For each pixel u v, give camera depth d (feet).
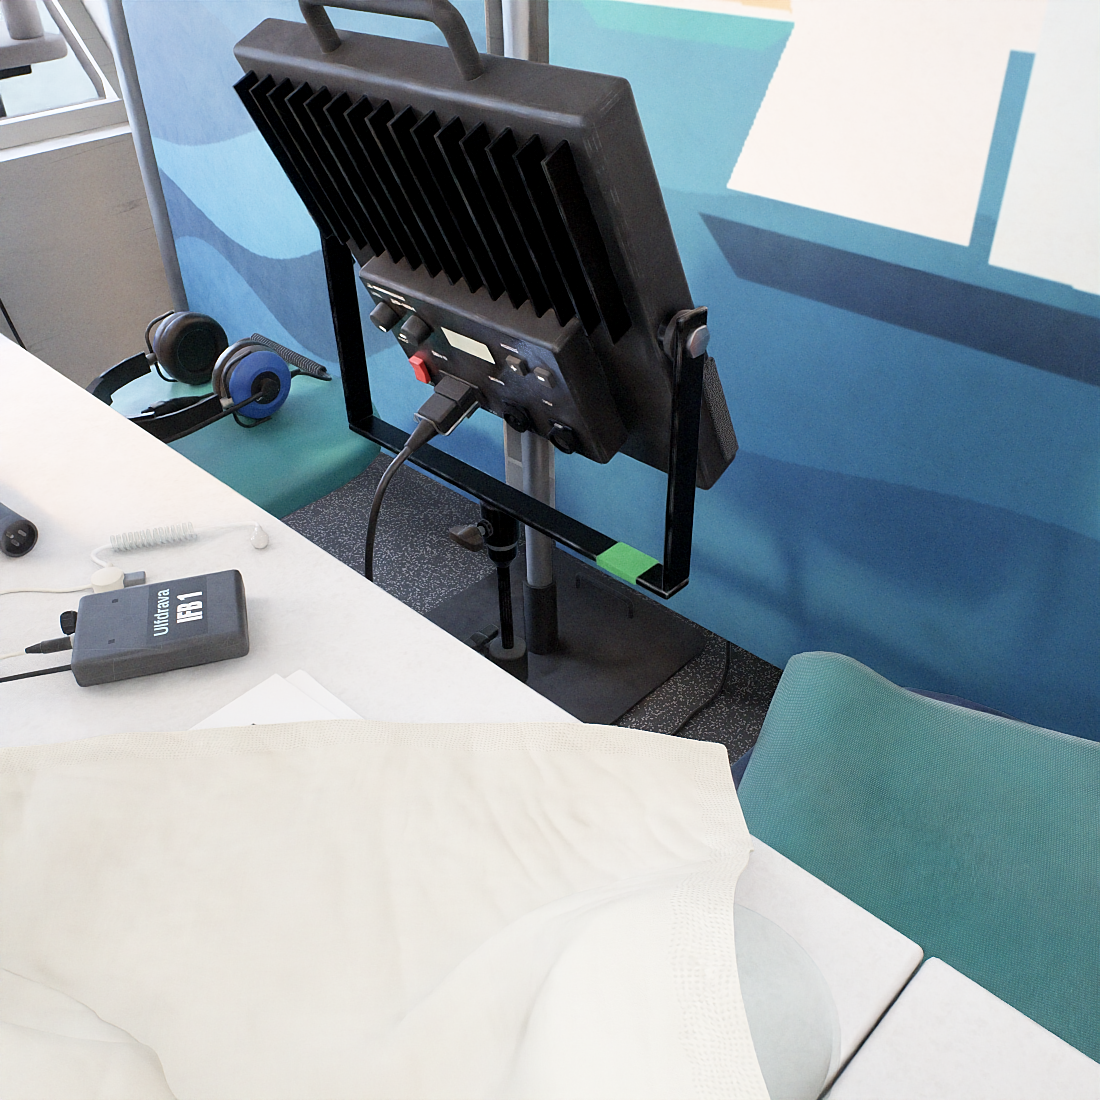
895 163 2.987
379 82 2.108
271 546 2.017
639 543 4.522
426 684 1.692
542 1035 0.890
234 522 2.088
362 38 2.222
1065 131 2.633
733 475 3.961
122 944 1.284
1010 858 2.141
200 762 1.537
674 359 2.163
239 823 1.443
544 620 5.320
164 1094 0.917
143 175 6.266
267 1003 1.223
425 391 5.178
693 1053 0.848
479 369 2.651
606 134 1.821
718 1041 0.856
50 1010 1.110
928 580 3.534
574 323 2.312
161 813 1.460
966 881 2.099
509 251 2.158
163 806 1.470
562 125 1.818
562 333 2.303
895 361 3.265
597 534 2.729
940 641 3.608
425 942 1.285
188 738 1.577
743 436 3.842
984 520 3.284
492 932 1.287
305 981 1.245
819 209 3.223
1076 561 3.121
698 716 5.090
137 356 3.889
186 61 5.427
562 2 3.569
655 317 2.146
